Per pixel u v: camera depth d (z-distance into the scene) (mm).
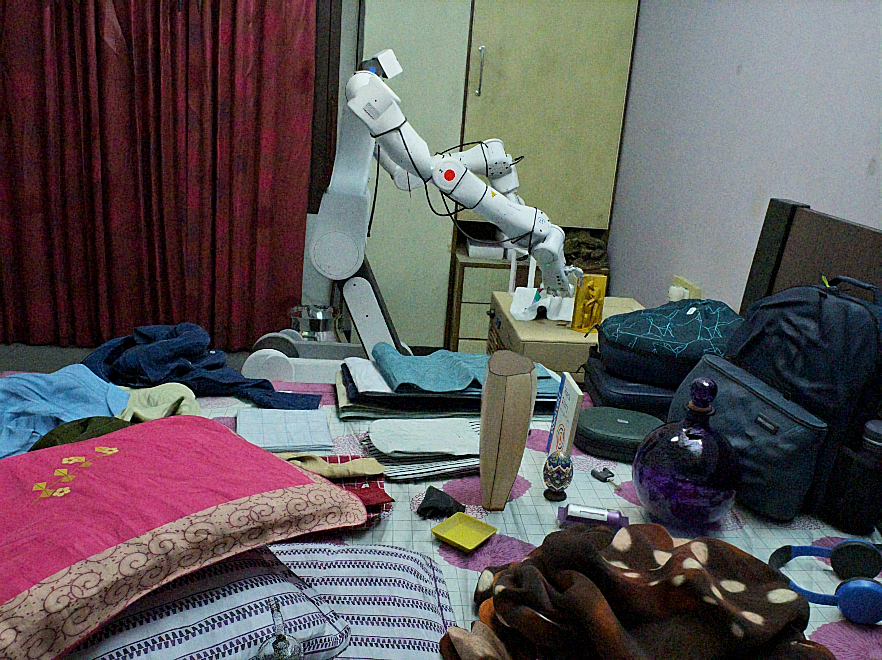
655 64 3049
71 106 3178
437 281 3500
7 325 3407
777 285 1952
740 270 2305
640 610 941
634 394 1850
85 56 3132
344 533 1339
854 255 1665
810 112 1964
